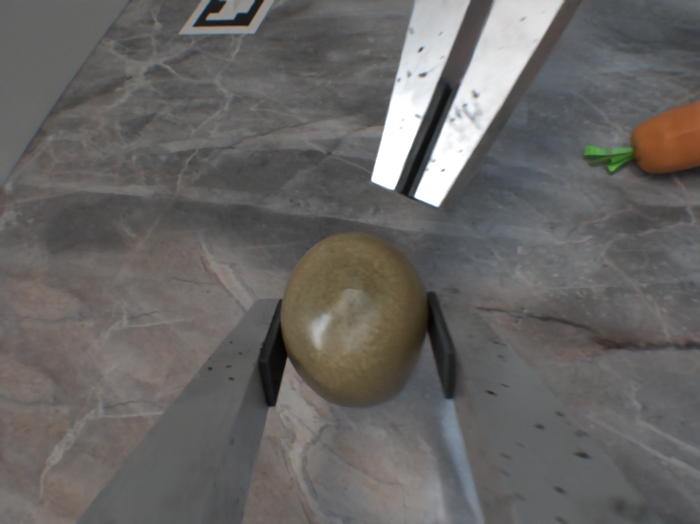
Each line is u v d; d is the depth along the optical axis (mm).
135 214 359
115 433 280
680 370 240
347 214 325
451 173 115
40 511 263
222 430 83
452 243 301
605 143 316
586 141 320
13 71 396
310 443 259
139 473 73
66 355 312
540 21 107
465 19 116
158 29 479
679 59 342
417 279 122
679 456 221
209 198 353
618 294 267
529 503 63
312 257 119
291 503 245
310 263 118
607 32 367
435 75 117
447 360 106
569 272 278
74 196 382
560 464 69
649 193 293
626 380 244
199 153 377
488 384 90
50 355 314
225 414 87
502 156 325
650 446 226
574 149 318
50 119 442
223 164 367
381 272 113
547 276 280
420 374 266
